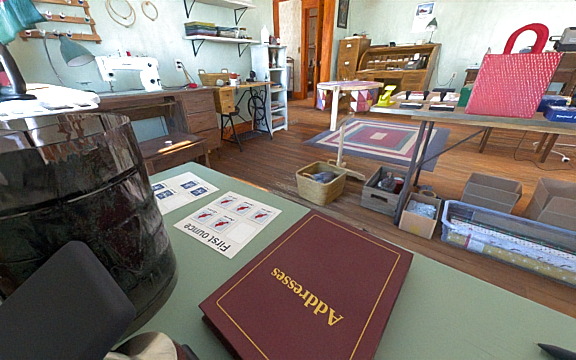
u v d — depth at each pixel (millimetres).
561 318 177
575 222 1281
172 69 2306
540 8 3433
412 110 1131
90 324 61
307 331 154
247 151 2749
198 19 2391
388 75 4191
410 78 4010
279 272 195
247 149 2809
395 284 184
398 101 1377
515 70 900
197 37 2169
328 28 4420
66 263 78
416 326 172
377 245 221
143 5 2004
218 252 239
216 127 2321
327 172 1805
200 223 280
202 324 176
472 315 180
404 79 4067
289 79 5977
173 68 2311
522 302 189
